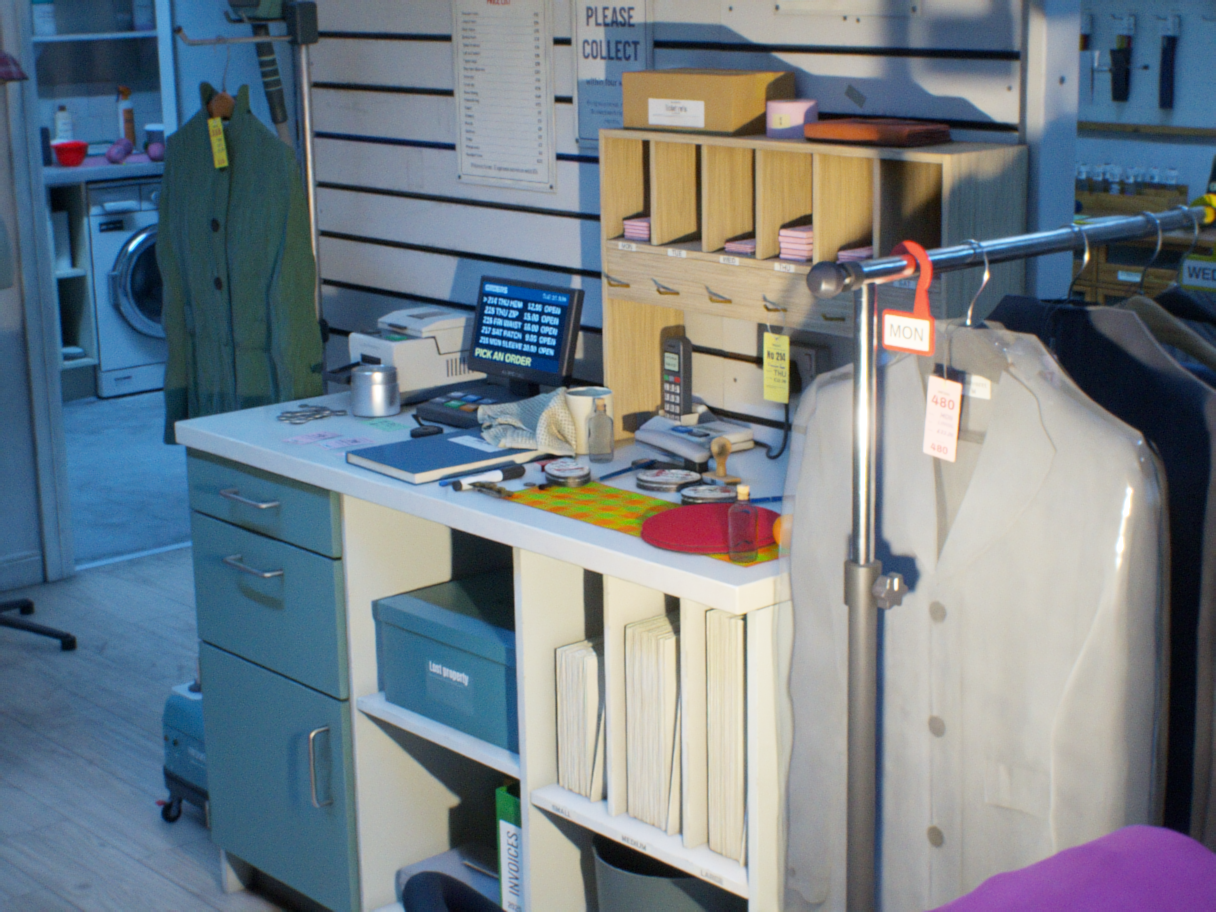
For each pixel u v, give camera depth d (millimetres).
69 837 4218
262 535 3608
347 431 3629
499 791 3272
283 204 3851
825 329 3100
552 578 3142
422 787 3629
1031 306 2573
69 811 4347
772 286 3167
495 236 3930
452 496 3182
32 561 5907
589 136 3677
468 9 3870
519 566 3100
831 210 3091
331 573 3454
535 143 3790
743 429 3430
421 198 4108
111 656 5306
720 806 2927
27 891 3978
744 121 3218
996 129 3041
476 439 3459
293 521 3516
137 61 8852
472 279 4005
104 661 5270
